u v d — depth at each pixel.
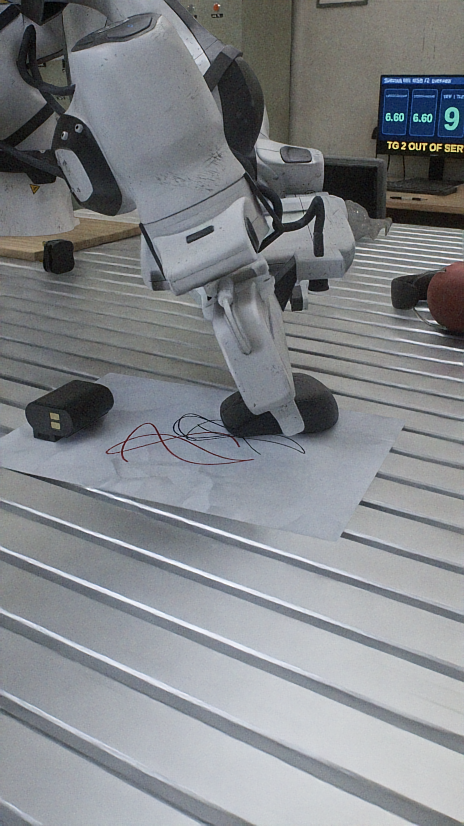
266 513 0.536
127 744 0.352
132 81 0.531
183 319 0.961
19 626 0.436
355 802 0.324
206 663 0.401
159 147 0.546
